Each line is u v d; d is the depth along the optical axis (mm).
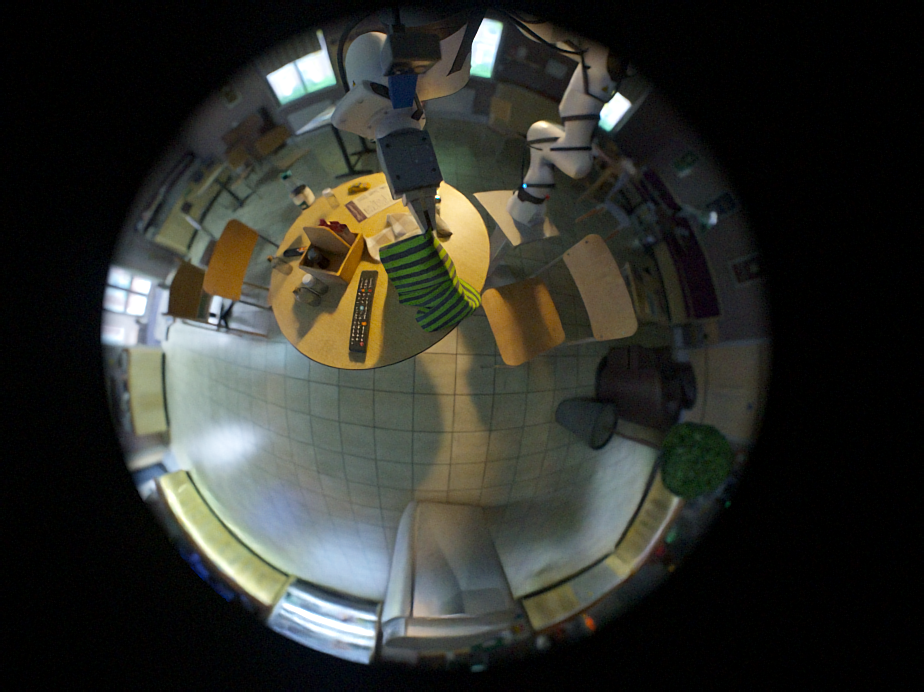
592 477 1054
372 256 404
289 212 1218
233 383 976
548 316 731
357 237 353
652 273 1475
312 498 909
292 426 996
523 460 1066
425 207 188
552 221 1349
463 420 1087
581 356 1189
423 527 701
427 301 376
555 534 942
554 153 251
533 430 1099
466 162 1401
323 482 950
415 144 124
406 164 137
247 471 852
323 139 1454
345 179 1295
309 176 1301
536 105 924
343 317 392
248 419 951
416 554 483
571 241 1335
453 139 1485
